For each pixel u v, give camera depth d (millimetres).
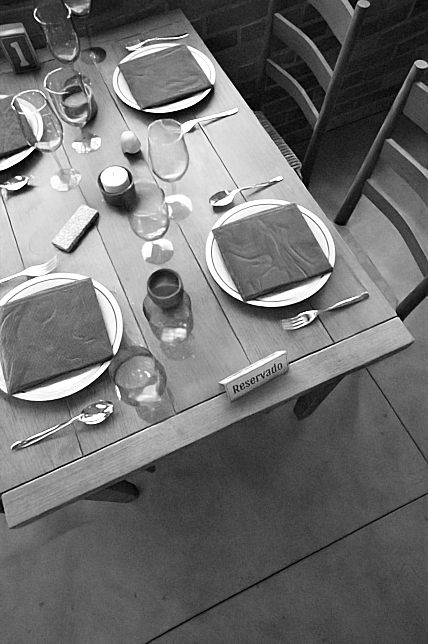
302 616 1269
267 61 1365
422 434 1480
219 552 1344
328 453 1461
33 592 1315
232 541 1356
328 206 1910
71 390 774
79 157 1050
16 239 950
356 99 2007
